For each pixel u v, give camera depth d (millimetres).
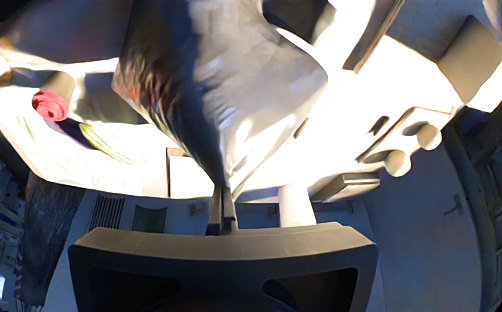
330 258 56
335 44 321
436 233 1014
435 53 292
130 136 507
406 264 1172
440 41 273
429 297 810
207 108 163
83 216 1518
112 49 342
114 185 722
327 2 243
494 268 394
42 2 281
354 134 492
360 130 480
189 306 53
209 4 188
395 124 464
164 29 184
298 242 66
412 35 275
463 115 1076
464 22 236
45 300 1060
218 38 182
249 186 696
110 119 465
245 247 67
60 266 1246
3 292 5102
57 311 1033
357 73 341
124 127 483
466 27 233
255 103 181
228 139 162
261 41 208
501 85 195
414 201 1310
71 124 484
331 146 528
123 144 533
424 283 923
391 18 266
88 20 305
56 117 349
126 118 461
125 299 72
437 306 691
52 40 328
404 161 489
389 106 418
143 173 644
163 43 183
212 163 155
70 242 1374
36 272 1074
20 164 2748
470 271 581
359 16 283
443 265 838
